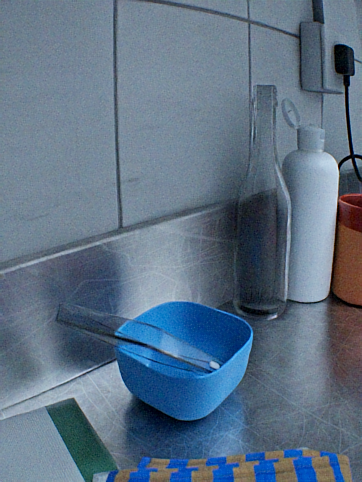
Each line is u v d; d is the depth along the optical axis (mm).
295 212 455
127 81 359
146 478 227
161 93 389
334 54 530
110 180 366
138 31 356
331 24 611
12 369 304
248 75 476
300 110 570
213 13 421
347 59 516
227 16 437
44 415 296
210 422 299
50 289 320
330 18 606
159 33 373
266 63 496
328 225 452
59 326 331
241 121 480
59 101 317
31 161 309
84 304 345
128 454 268
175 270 416
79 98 329
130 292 379
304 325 427
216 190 469
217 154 460
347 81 535
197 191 447
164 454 269
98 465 254
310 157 440
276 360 371
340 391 319
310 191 440
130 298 381
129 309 382
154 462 256
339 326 420
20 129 297
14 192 304
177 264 416
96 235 359
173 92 399
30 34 284
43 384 327
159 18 370
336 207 460
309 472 220
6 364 300
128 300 379
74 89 324
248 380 345
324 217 447
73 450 264
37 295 312
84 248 337
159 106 390
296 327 425
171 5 379
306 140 447
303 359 369
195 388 271
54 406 308
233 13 439
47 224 330
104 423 297
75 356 347
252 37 469
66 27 306
